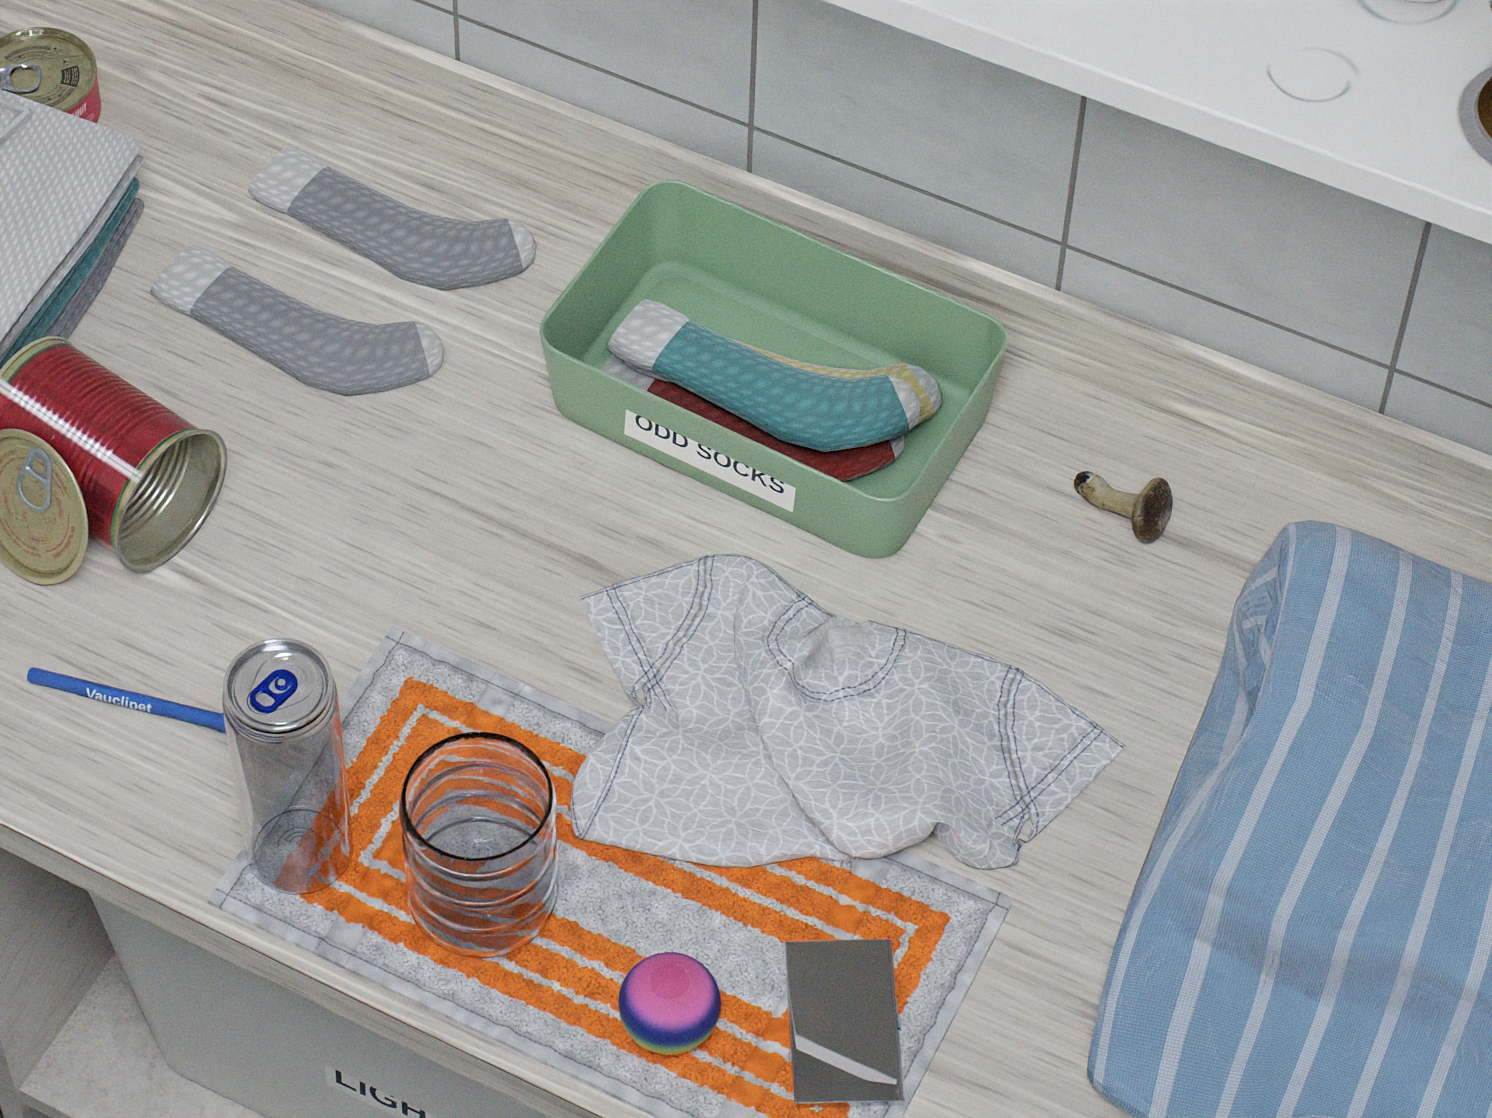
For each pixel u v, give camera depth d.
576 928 1.811
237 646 1.944
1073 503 2.004
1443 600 1.828
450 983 1.789
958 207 2.033
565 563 1.981
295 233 2.157
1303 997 1.750
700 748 1.873
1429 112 1.533
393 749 1.890
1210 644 1.934
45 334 2.074
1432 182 1.504
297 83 2.246
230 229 2.160
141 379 2.078
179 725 1.908
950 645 1.934
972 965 1.791
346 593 1.968
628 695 1.918
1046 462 2.025
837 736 1.877
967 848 1.820
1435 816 1.749
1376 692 1.781
